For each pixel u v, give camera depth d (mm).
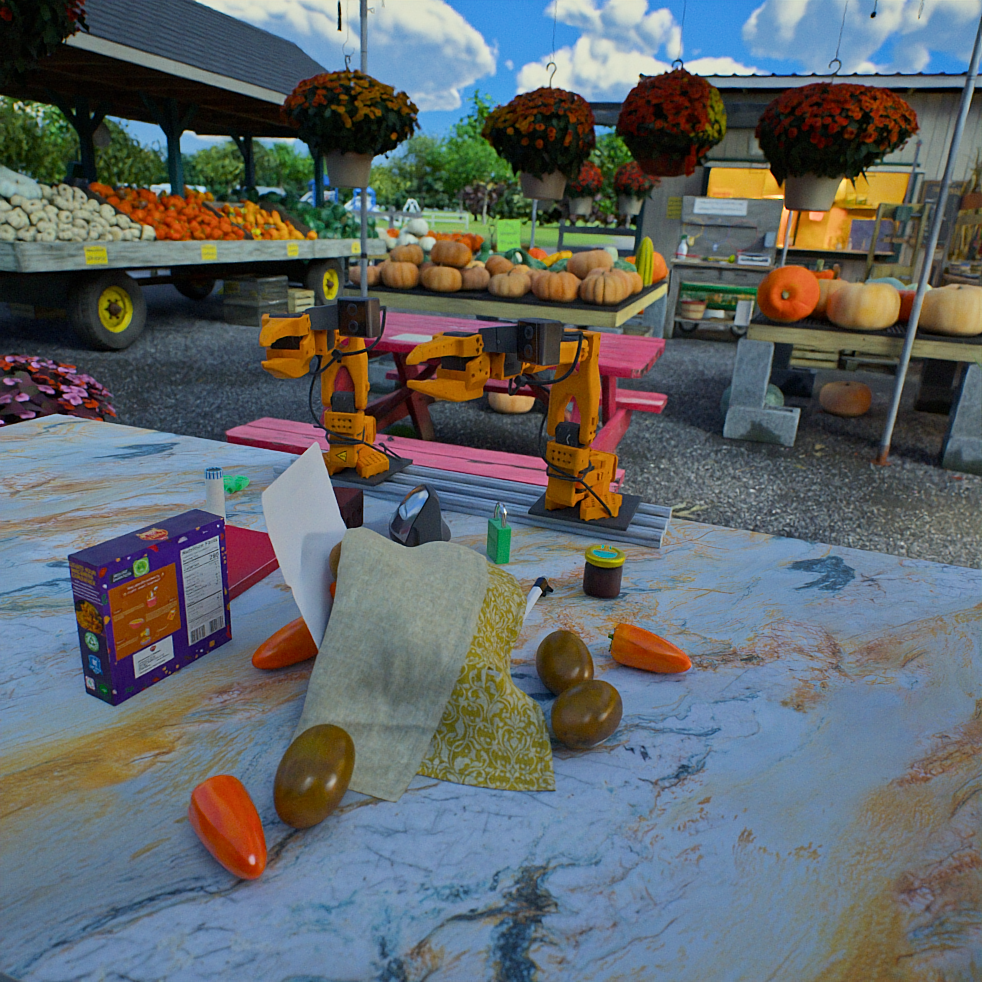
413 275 4991
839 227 12729
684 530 1087
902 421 5308
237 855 471
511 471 2579
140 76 5881
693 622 833
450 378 765
